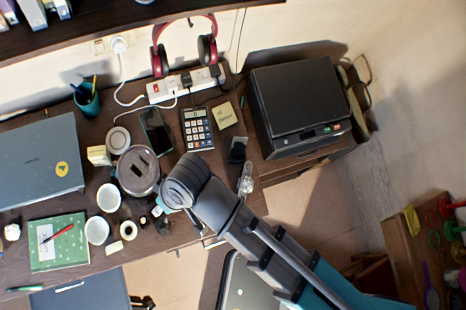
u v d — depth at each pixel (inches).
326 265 20.70
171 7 22.09
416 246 43.19
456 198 44.89
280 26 42.66
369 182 66.98
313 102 46.24
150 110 42.27
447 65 41.70
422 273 42.50
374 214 67.28
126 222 38.61
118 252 38.50
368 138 57.11
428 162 49.26
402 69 50.46
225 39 41.88
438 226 44.52
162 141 41.68
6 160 34.78
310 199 75.81
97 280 47.96
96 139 40.80
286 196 75.01
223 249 70.40
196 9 22.36
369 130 63.30
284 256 19.30
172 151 42.01
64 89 39.42
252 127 50.42
